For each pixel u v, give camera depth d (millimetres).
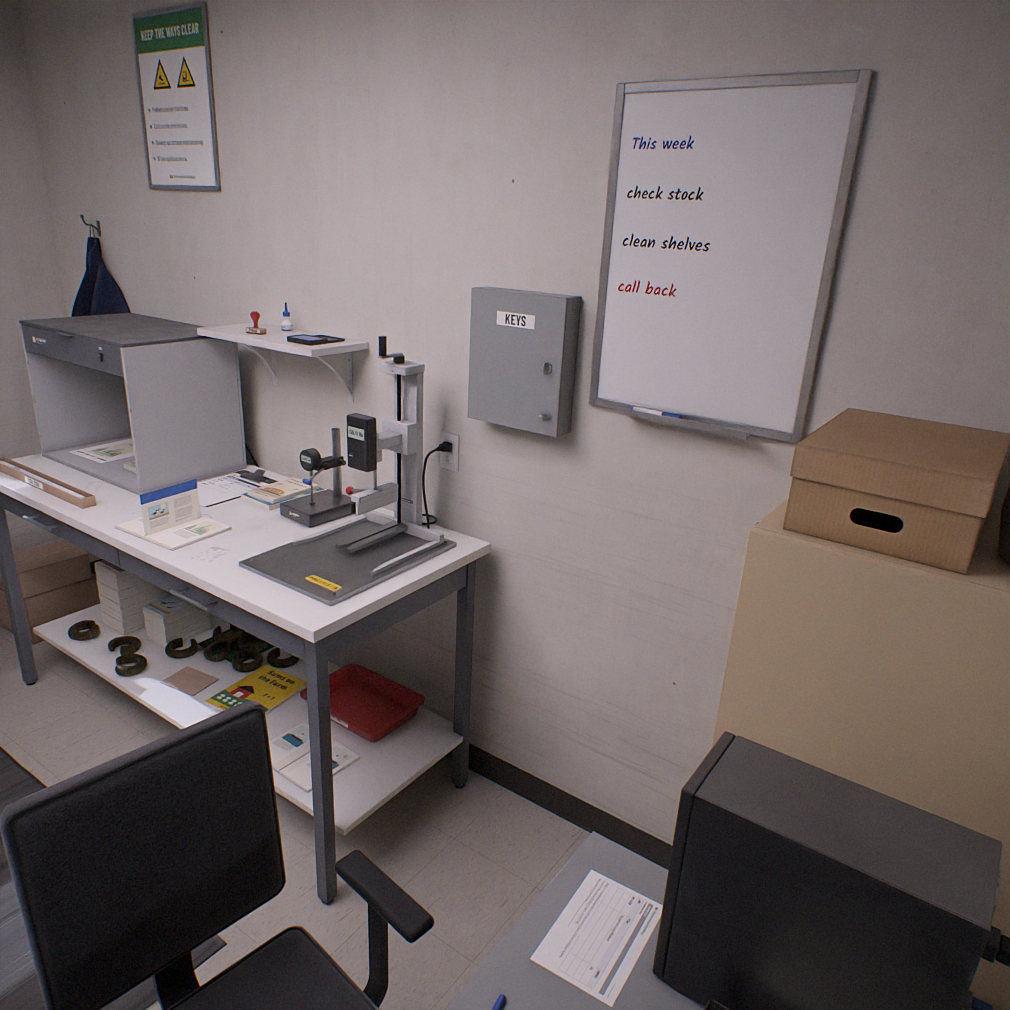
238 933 2069
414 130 2153
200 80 2586
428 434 2427
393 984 1953
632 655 2199
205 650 2899
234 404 2773
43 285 3410
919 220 1521
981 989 1353
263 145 2508
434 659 2691
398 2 2074
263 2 2347
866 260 1593
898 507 1264
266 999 1414
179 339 2537
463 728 2533
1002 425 1532
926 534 1250
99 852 1236
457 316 2239
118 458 2875
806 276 1656
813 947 1003
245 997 1417
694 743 2157
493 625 2484
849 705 1355
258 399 2873
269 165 2517
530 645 2414
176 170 2782
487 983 1166
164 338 2518
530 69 1907
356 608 1911
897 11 1453
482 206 2091
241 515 2448
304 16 2271
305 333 2573
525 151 1974
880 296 1596
